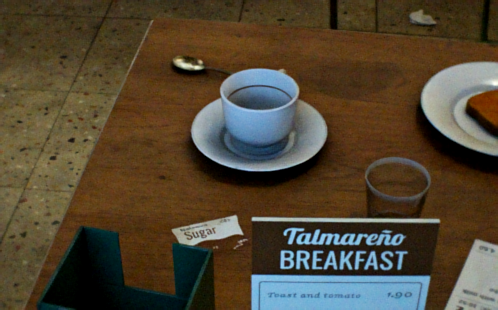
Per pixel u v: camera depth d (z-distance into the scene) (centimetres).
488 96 105.7
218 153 97.7
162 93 109.0
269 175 97.0
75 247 73.8
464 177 96.8
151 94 108.8
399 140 101.9
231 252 87.8
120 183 95.8
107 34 267.0
